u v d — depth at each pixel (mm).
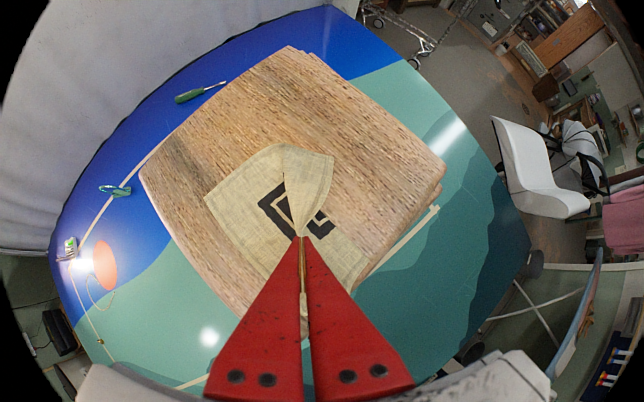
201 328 377
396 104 549
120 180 410
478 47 1795
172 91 479
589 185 631
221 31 487
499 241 514
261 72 268
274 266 206
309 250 126
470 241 501
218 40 508
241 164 230
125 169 418
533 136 699
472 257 493
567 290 738
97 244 357
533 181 623
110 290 339
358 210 230
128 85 371
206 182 222
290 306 67
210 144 234
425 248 482
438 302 459
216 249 205
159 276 386
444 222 501
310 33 572
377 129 257
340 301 72
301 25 577
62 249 299
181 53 448
